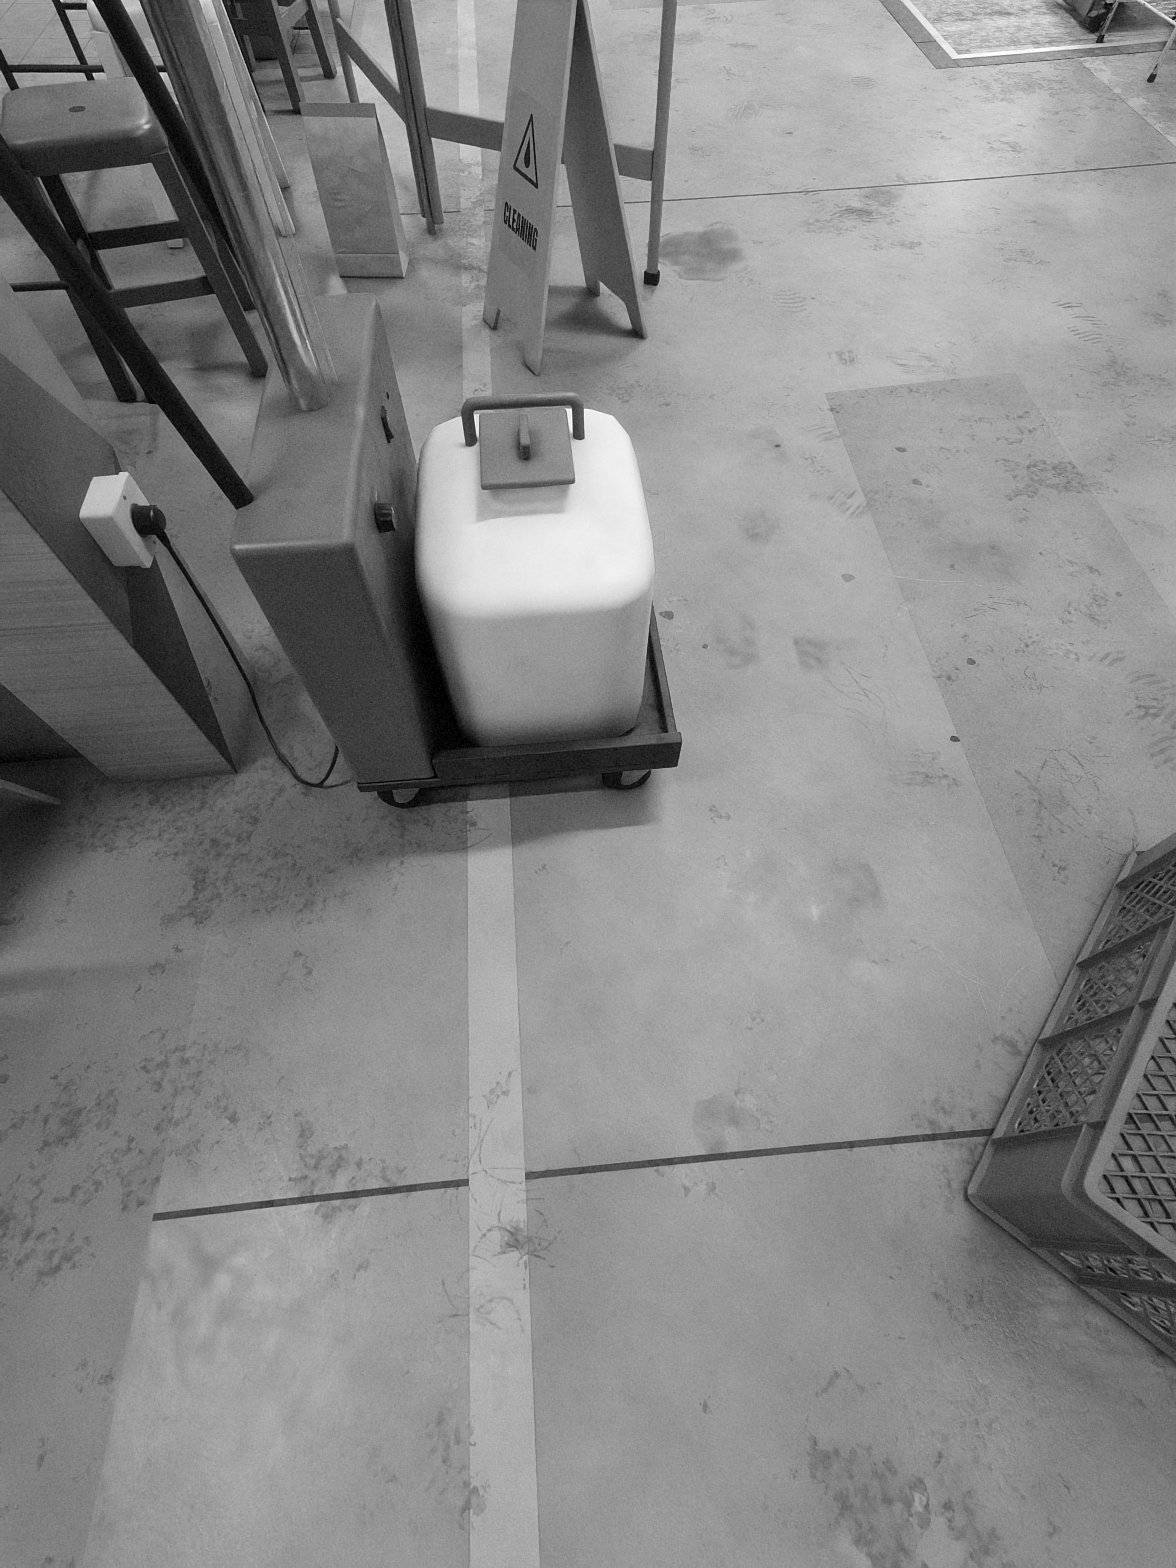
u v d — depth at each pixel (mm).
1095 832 1147
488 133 1891
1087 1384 811
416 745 985
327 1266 869
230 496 704
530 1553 747
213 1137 940
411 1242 880
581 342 1867
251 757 1236
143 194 2288
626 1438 789
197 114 584
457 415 1717
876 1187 904
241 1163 925
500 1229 885
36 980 1047
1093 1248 758
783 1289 853
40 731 1171
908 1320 838
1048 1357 822
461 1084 968
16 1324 848
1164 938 867
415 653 968
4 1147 939
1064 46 2791
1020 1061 977
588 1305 847
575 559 848
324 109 1779
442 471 932
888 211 2192
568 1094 961
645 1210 894
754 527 1513
